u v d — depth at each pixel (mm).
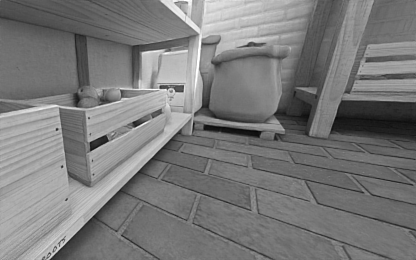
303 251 296
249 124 821
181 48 1204
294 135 797
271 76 759
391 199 401
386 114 922
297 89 1007
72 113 291
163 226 359
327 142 706
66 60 598
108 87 813
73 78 634
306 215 368
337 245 307
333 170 522
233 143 744
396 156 576
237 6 1183
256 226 348
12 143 171
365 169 514
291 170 530
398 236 314
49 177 213
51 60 551
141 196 452
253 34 1166
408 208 372
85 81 678
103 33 622
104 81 783
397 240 307
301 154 622
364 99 670
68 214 249
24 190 188
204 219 371
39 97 534
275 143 721
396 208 373
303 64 1014
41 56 521
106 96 624
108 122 321
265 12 1108
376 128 825
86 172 308
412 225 333
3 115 163
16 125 172
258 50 747
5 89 453
